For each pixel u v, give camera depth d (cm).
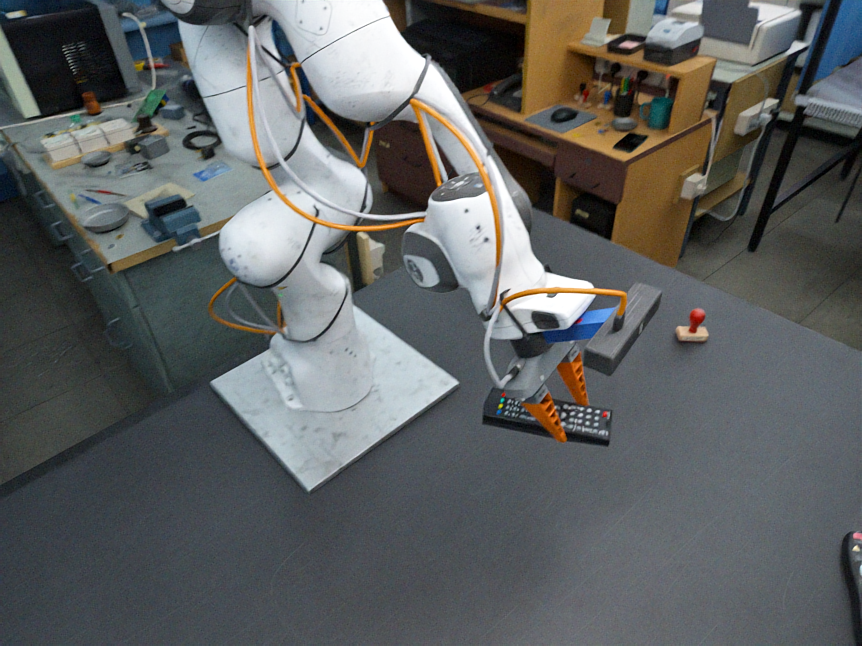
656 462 94.8
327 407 103.2
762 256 276.5
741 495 89.8
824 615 76.4
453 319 123.3
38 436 211.1
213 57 72.1
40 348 246.7
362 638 76.3
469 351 115.8
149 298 149.7
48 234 316.0
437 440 99.7
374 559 84.3
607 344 59.1
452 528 87.4
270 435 100.2
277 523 89.2
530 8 210.5
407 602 79.5
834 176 331.0
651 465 94.4
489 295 66.4
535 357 70.2
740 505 88.6
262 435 100.3
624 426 100.5
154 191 160.8
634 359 112.5
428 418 103.4
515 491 91.7
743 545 83.8
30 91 199.6
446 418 103.3
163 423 104.9
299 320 93.0
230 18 63.9
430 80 68.0
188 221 134.7
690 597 78.7
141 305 149.2
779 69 242.3
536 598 79.3
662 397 105.1
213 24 64.9
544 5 213.9
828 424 99.3
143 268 145.0
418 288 131.8
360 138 394.8
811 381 106.6
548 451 97.2
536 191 317.7
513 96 242.1
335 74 63.0
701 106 219.1
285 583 82.1
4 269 292.1
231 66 72.6
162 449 100.5
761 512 87.6
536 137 242.3
